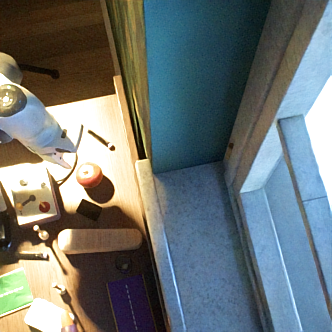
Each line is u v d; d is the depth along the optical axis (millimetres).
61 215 1595
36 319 1507
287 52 738
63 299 1538
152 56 849
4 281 1544
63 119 1316
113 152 1642
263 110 915
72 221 1591
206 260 1343
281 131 874
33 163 1632
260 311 1258
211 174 1395
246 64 941
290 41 718
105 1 2415
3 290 1539
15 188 1553
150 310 1527
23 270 1552
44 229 1585
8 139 1265
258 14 802
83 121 1665
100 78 2513
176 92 984
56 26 2575
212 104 1067
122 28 1398
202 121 1137
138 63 1058
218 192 1384
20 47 2547
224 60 911
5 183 1616
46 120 1262
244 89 1034
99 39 2560
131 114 2090
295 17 670
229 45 868
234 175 1258
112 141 1650
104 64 2530
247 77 989
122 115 1553
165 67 890
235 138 1196
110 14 2107
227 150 1211
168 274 1333
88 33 2567
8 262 1561
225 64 925
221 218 1368
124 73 1925
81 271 1557
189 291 1325
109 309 1532
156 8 735
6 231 1542
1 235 1515
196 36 822
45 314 1511
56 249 1571
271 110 869
